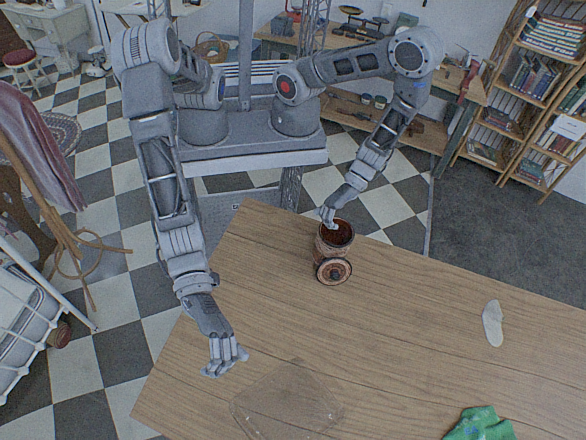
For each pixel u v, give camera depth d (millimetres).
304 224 1114
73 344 1448
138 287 1704
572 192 2460
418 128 2356
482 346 884
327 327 906
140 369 1437
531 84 1780
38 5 2582
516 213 2299
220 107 865
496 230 2169
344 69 717
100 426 1227
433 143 2334
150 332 1562
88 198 2034
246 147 921
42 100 2744
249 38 851
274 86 871
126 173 2194
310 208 2137
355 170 847
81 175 2154
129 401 1329
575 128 1799
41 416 1208
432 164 2520
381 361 853
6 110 872
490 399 779
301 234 1089
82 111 2626
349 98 2574
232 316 902
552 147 2022
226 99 1108
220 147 900
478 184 2446
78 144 2347
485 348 880
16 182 1326
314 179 2294
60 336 1363
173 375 782
